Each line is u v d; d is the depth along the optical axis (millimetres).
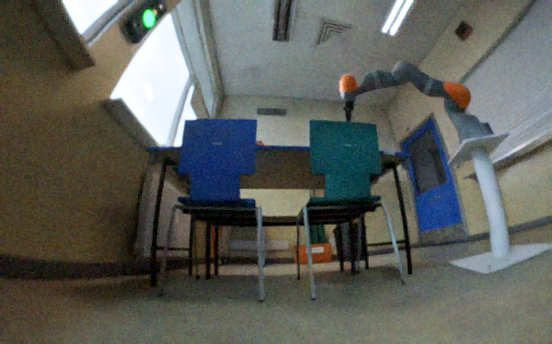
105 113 720
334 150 943
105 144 754
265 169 1242
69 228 493
